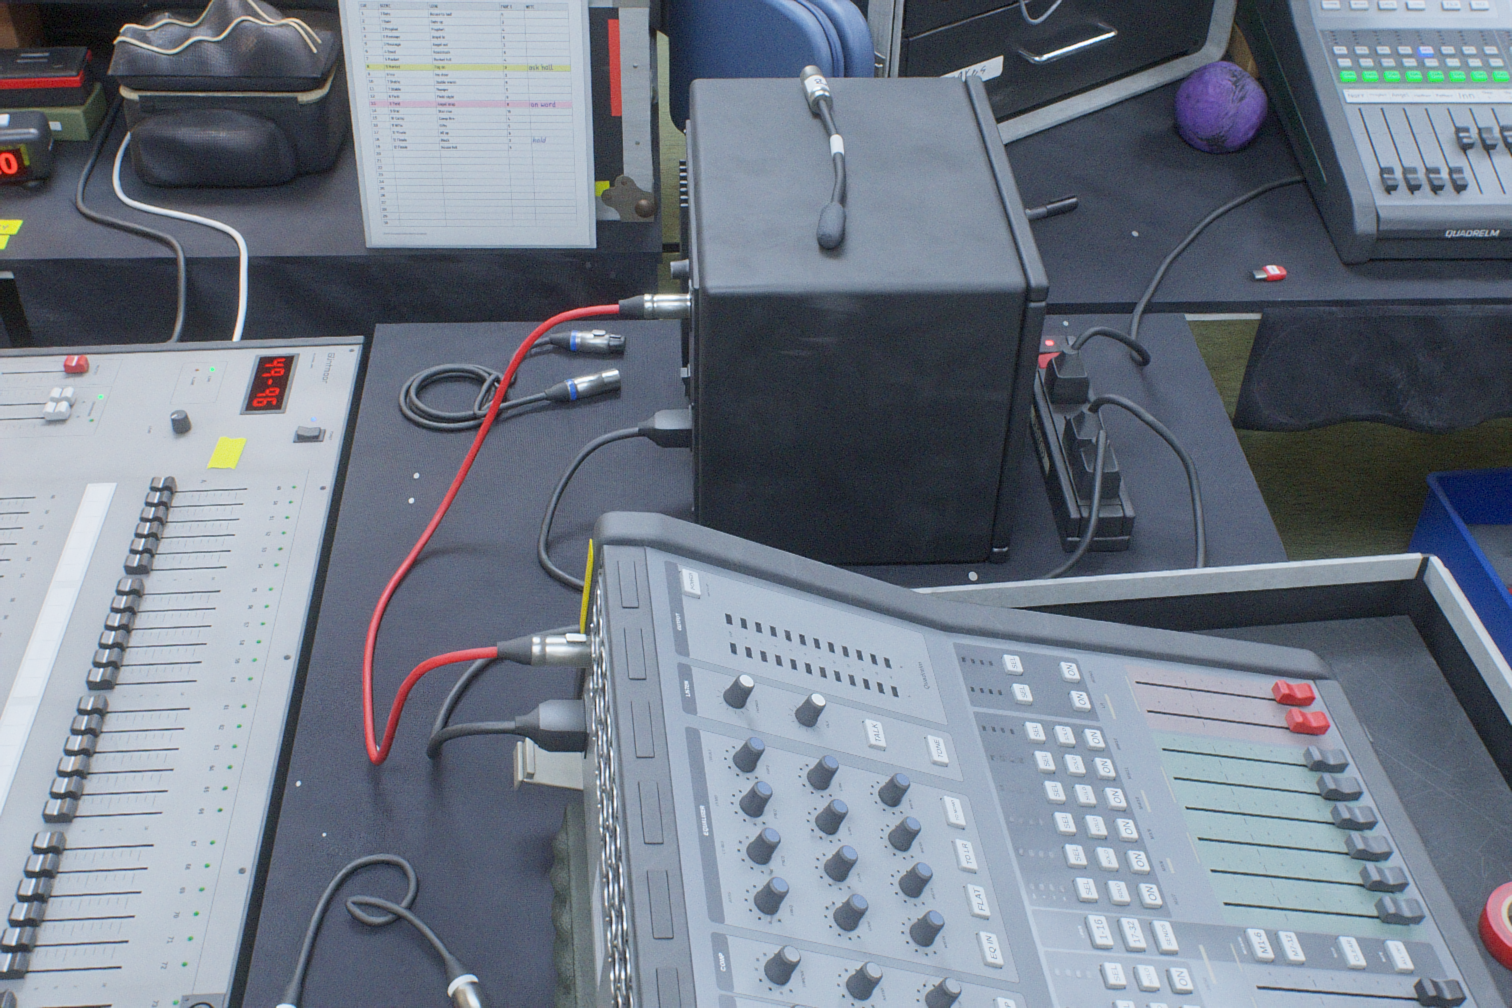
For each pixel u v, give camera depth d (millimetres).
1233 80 1869
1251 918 993
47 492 1451
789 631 1034
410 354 1602
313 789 1209
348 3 1605
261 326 1774
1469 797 1185
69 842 1172
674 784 894
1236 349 2922
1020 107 1933
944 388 1277
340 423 1519
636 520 1037
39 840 1158
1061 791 1023
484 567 1385
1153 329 1657
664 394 1564
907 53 1784
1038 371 1536
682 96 1886
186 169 1785
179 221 1770
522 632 1330
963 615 1116
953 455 1318
